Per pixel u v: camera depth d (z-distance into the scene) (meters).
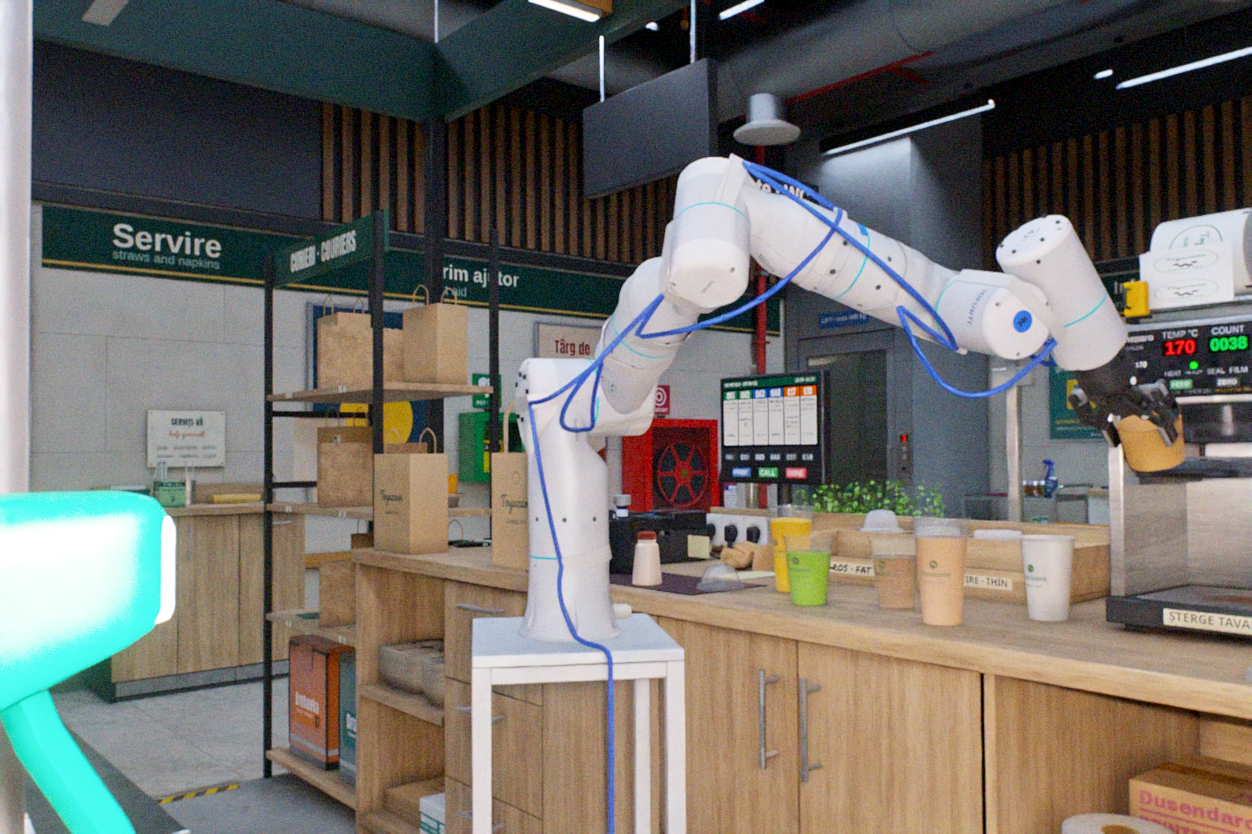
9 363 0.256
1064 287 1.353
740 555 2.501
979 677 1.526
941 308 1.429
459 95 4.166
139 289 5.551
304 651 3.717
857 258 1.367
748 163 1.360
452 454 6.730
